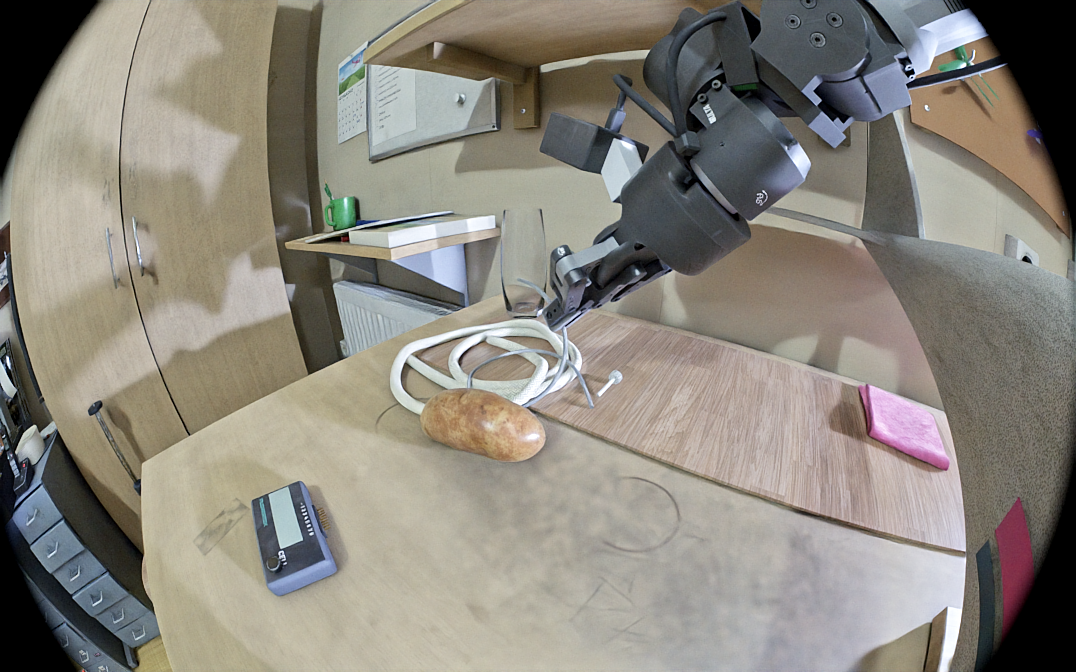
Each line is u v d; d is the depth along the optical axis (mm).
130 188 392
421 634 137
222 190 652
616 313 550
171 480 194
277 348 945
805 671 85
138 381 539
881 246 182
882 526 146
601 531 203
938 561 90
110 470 433
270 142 943
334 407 325
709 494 221
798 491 203
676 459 253
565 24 282
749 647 113
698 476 238
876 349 315
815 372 364
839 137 106
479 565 182
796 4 61
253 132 659
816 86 82
